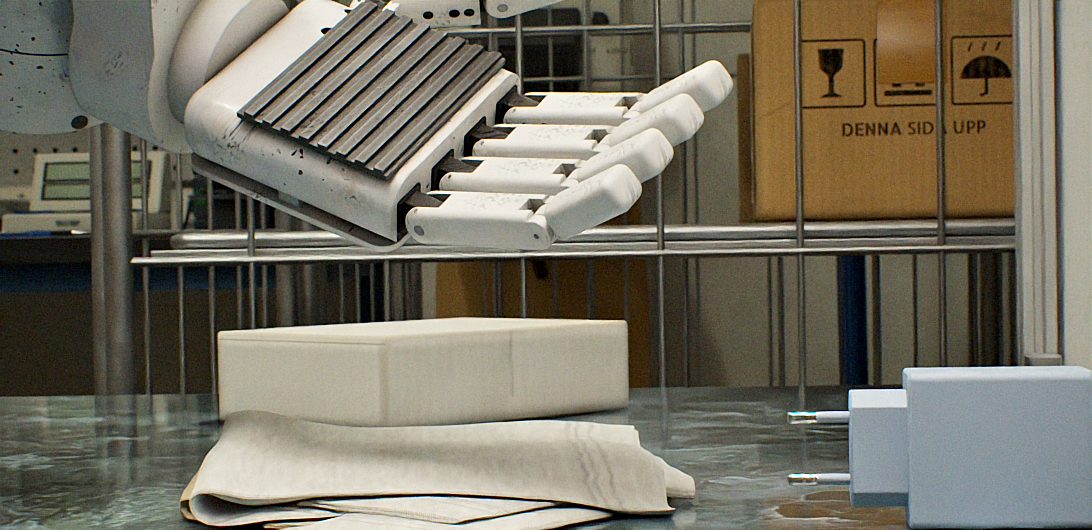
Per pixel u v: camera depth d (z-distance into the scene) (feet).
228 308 13.536
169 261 5.100
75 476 2.795
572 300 12.843
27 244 10.935
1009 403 2.144
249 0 2.389
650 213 13.289
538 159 2.262
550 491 2.302
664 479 2.409
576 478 2.363
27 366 13.659
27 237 10.945
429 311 13.424
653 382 13.312
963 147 5.061
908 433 2.163
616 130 2.246
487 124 2.385
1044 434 2.141
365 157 2.253
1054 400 2.140
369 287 13.132
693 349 13.286
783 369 7.251
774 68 5.097
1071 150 4.021
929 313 13.154
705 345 13.279
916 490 2.155
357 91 2.332
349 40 2.404
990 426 2.146
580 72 12.164
